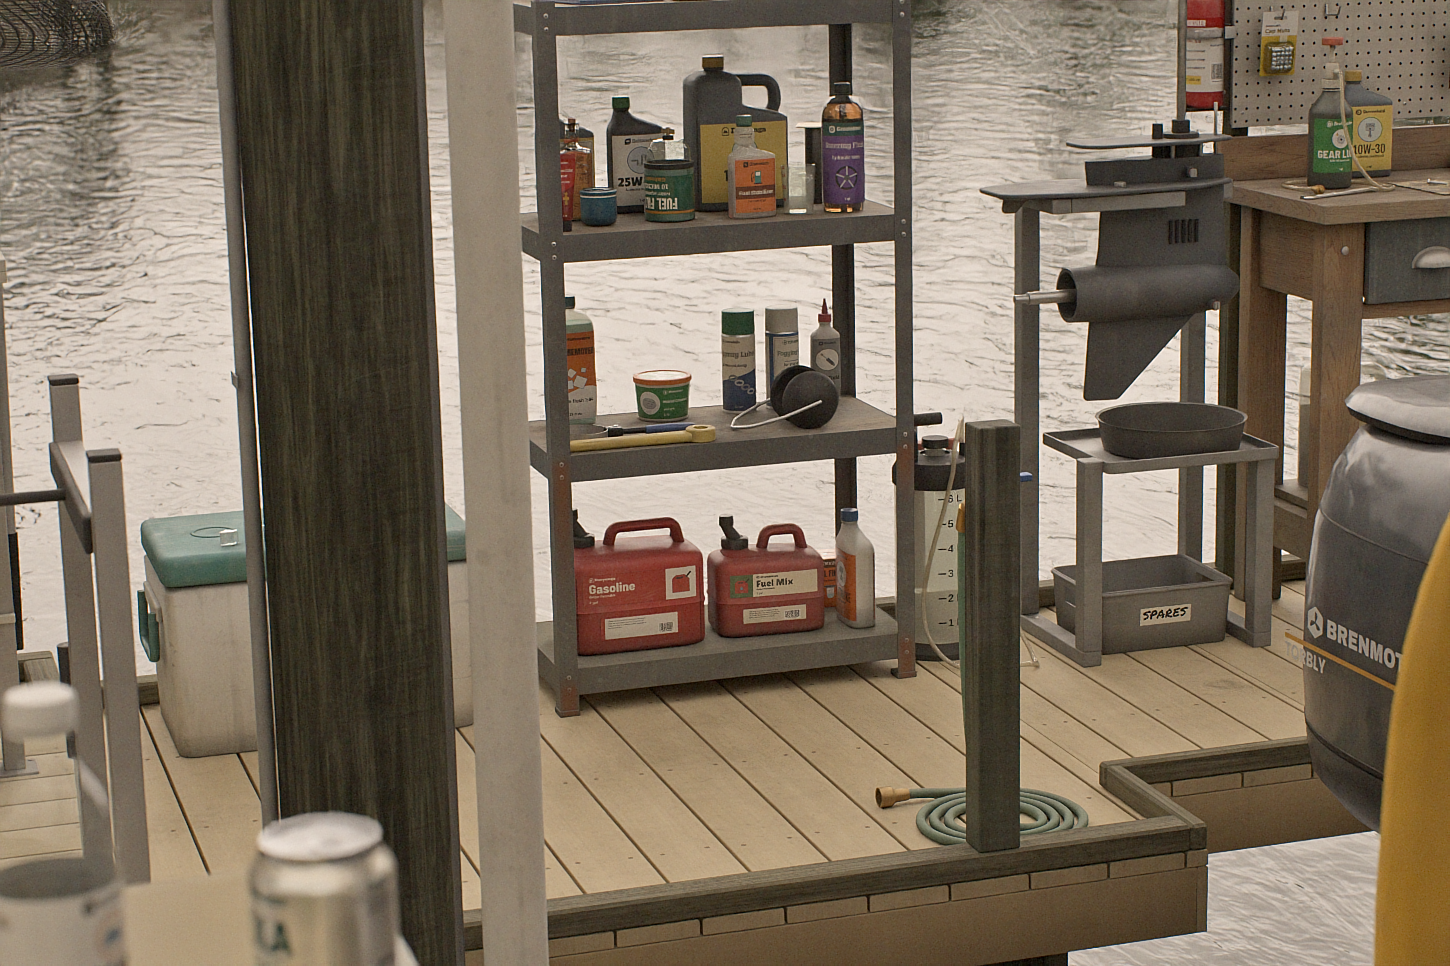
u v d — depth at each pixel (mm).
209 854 4653
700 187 5415
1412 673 2125
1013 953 4501
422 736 3339
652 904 4293
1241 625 5740
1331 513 4186
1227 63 5880
